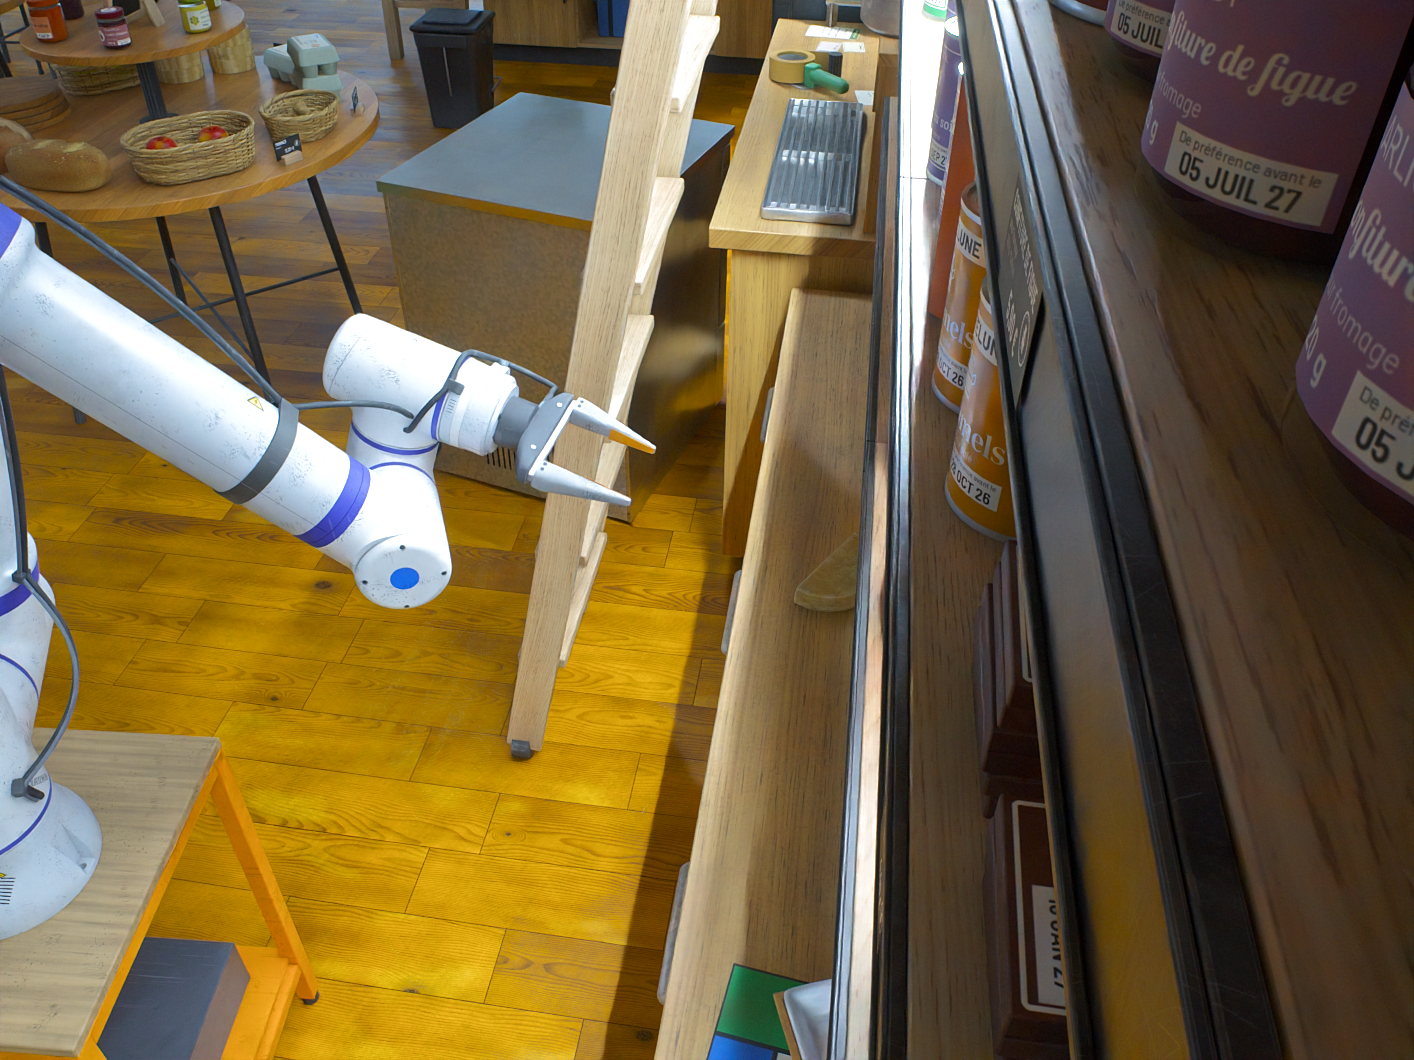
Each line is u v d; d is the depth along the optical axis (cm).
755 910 109.9
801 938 107.6
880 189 154.0
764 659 136.2
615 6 550.3
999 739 40.2
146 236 405.1
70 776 139.2
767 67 279.8
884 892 40.2
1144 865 12.2
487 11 480.3
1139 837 12.4
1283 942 10.3
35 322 90.9
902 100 105.3
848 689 132.6
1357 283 14.1
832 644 138.3
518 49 562.6
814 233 205.4
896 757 45.0
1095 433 16.8
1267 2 18.5
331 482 110.0
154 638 248.2
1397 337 13.3
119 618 252.9
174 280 348.1
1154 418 17.1
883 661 54.0
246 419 103.8
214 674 240.3
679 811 215.4
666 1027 100.6
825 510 158.7
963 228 59.3
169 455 102.1
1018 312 24.1
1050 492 19.4
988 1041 36.0
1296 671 13.0
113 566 266.4
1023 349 23.0
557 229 236.9
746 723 128.4
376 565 114.8
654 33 133.6
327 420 315.3
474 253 248.9
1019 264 24.6
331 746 225.9
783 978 104.2
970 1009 36.8
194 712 232.0
